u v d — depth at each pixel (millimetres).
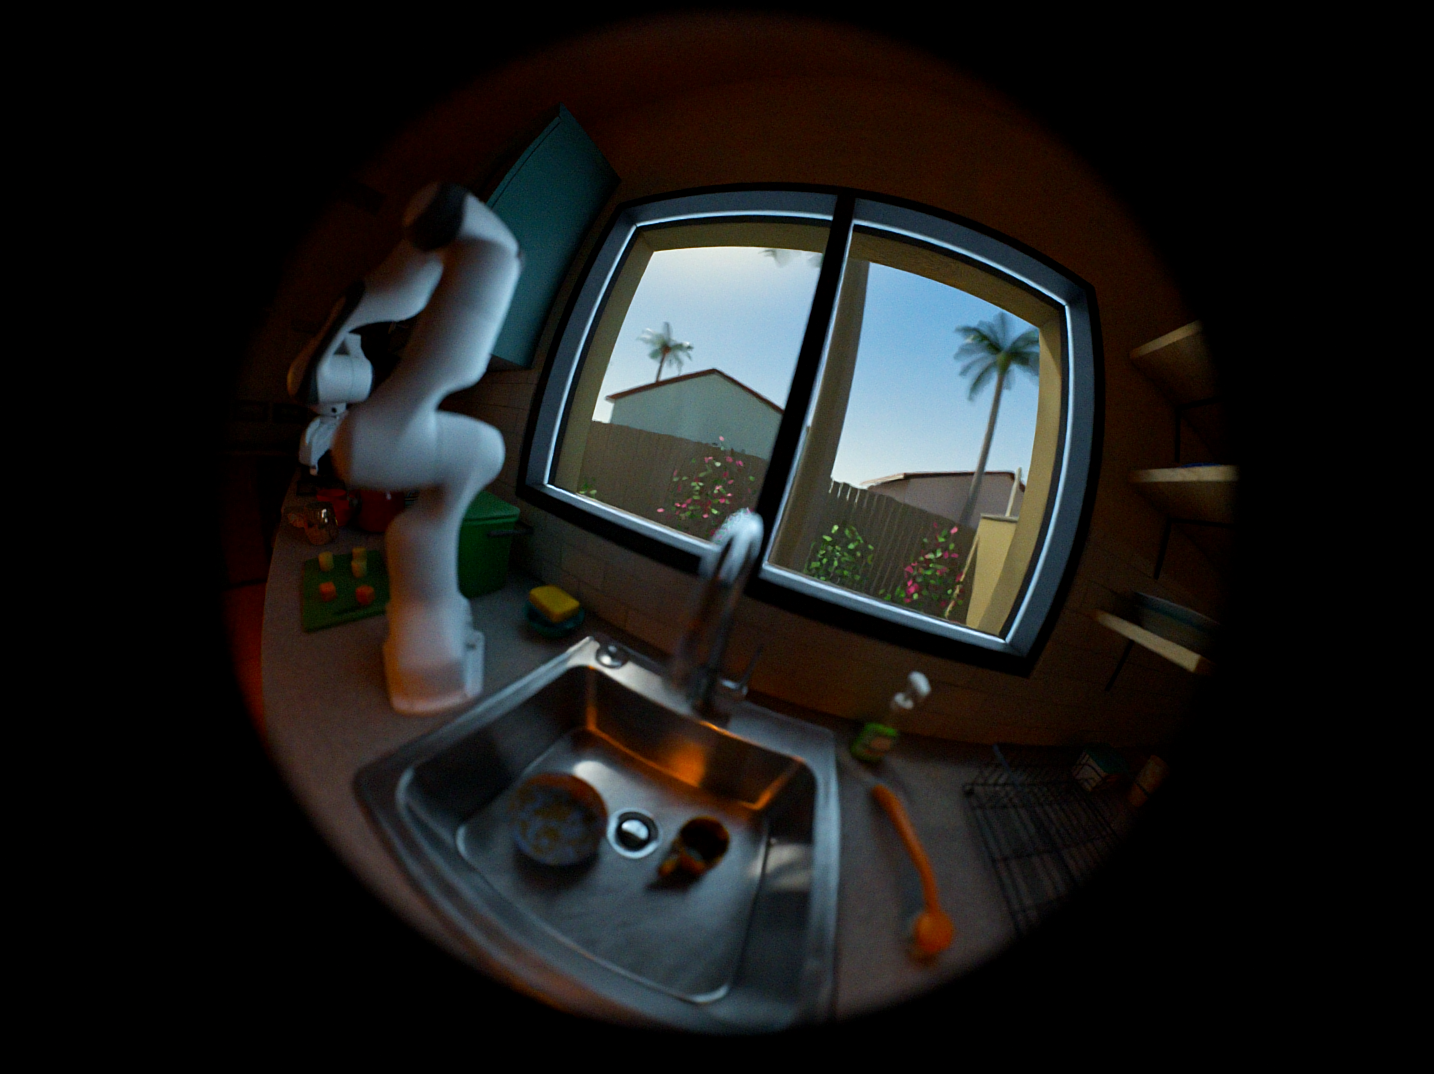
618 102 409
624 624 575
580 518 595
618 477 5185
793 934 97
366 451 147
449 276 158
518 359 565
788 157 372
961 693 385
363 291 125
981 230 276
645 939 108
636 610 562
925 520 3762
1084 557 290
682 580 524
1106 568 266
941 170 263
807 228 527
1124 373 205
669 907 161
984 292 456
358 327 440
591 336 673
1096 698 257
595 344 745
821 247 585
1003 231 258
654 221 561
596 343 747
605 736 437
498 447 333
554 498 616
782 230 560
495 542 486
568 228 473
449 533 280
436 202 96
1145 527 219
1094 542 278
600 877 179
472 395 714
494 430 334
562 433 722
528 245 412
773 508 475
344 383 189
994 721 359
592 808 268
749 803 365
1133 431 217
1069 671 297
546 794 261
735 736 372
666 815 314
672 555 536
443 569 276
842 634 449
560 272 540
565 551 607
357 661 174
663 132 445
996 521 3092
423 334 168
